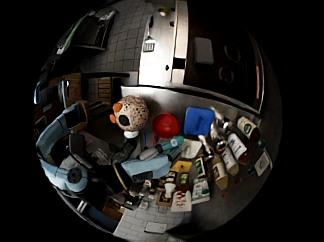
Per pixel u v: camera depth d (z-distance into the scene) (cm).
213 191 38.5
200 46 17.5
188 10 12.3
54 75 104.8
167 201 52.3
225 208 13.6
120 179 10.9
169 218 38.4
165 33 34.5
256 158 15.6
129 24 75.3
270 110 10.5
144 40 38.2
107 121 89.6
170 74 28.6
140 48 95.0
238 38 11.3
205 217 21.2
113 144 55.0
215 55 21.3
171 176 44.3
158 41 37.9
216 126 32.5
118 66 112.2
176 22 18.0
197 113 23.9
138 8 52.0
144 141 44.6
